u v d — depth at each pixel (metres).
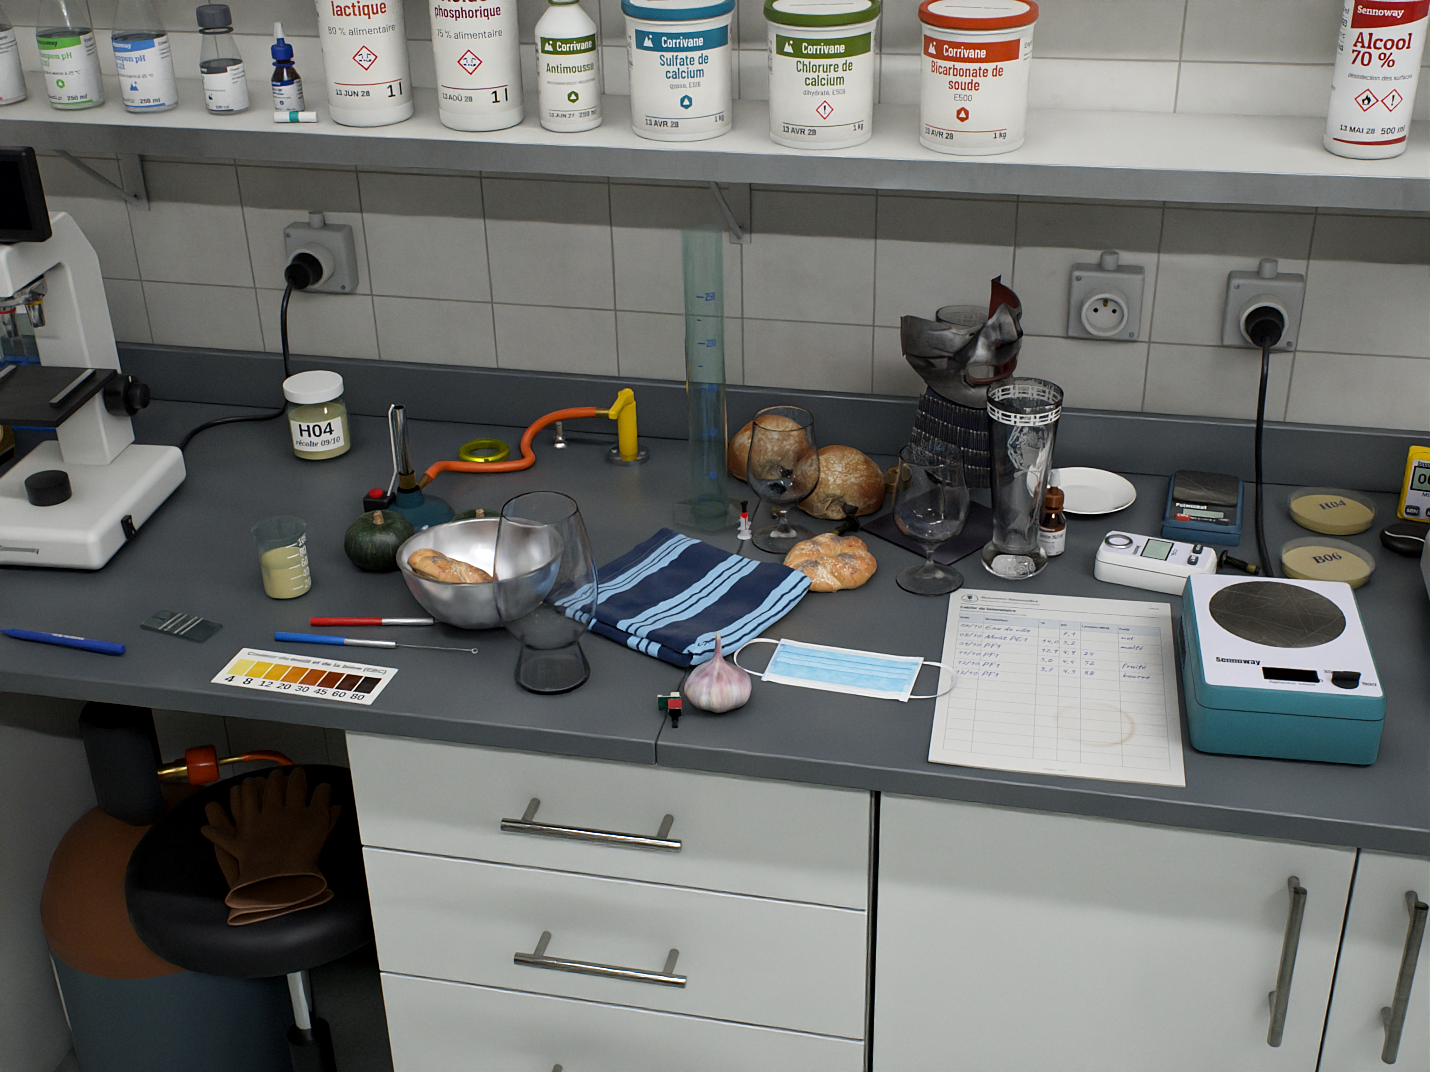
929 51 1.624
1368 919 1.477
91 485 1.860
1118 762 1.461
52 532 1.772
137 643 1.669
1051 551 1.770
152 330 2.159
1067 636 1.639
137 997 2.164
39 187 1.663
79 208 2.100
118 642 1.672
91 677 1.618
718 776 1.558
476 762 1.612
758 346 1.988
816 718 1.532
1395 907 1.465
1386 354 1.835
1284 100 1.738
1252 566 1.733
